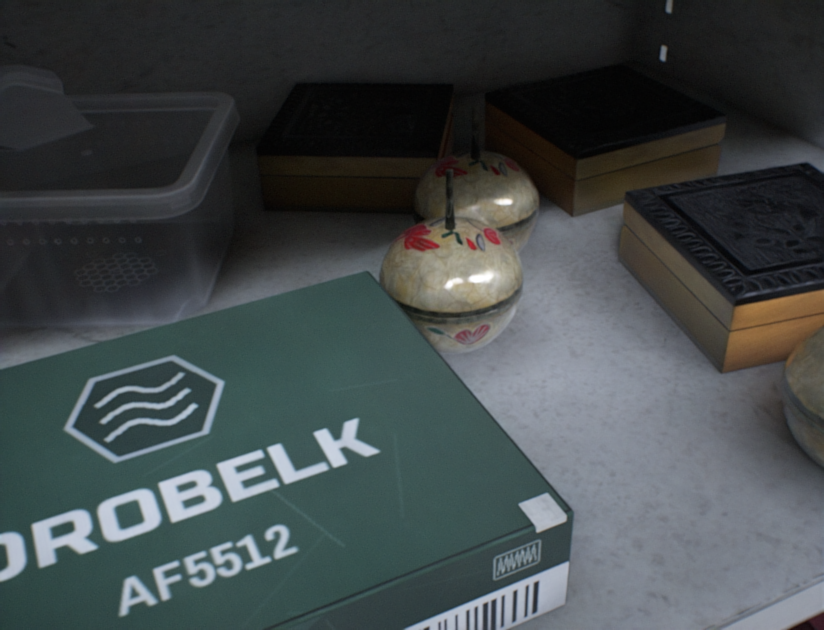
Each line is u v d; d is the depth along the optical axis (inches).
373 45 34.30
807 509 18.12
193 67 31.88
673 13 36.70
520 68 37.55
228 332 19.67
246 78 32.88
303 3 32.37
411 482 15.79
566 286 25.04
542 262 26.11
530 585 15.64
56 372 18.72
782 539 17.52
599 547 17.52
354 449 16.52
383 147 27.64
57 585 14.23
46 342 23.74
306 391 17.93
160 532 15.05
